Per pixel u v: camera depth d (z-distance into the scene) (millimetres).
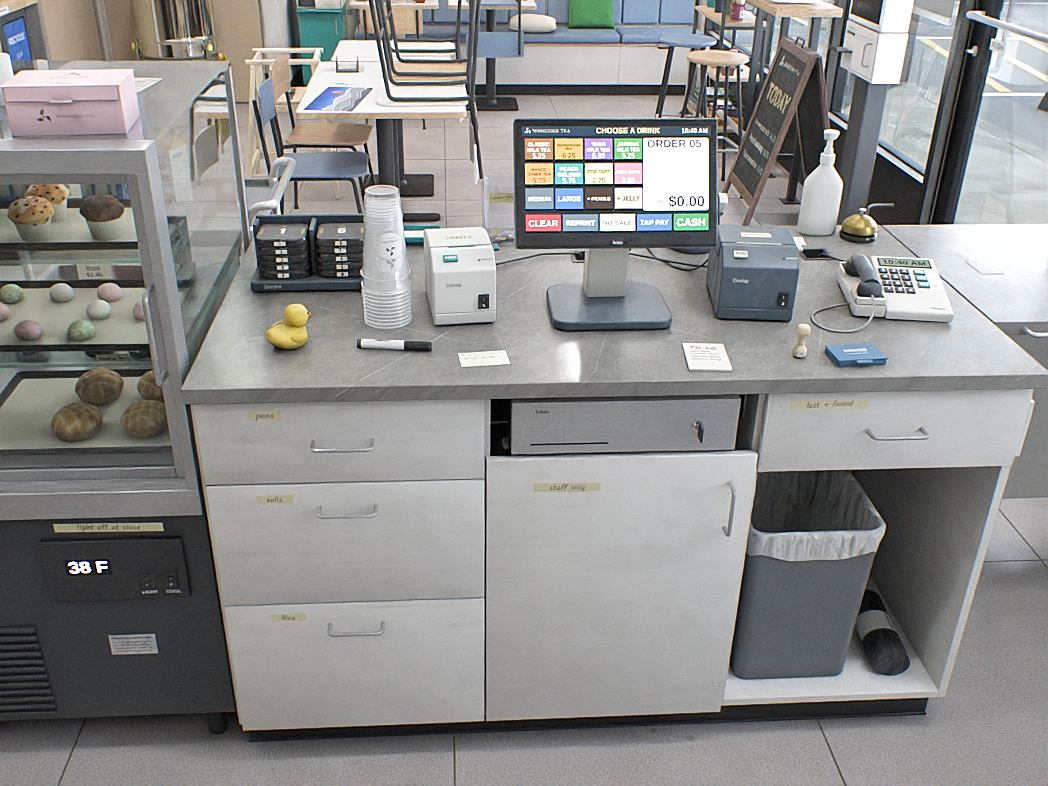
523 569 1948
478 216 5328
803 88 4690
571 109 7523
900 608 2383
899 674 2246
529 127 1843
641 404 1798
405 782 2112
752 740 2226
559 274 2180
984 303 2076
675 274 2190
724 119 5750
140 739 2201
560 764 2159
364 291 1905
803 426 1839
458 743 2205
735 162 5357
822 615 2141
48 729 2222
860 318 1999
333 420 1768
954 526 2120
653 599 2004
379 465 1817
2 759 2148
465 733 2231
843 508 2236
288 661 2015
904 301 2005
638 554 1949
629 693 2118
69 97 1597
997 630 2553
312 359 1804
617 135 1855
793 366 1809
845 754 2195
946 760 2185
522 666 2063
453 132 6870
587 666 2075
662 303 1994
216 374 1748
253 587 1925
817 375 1780
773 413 1822
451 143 6617
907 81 8634
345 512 1859
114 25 7210
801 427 1839
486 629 2012
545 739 2219
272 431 1770
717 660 2091
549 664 2065
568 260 2254
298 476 1816
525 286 2117
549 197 1853
